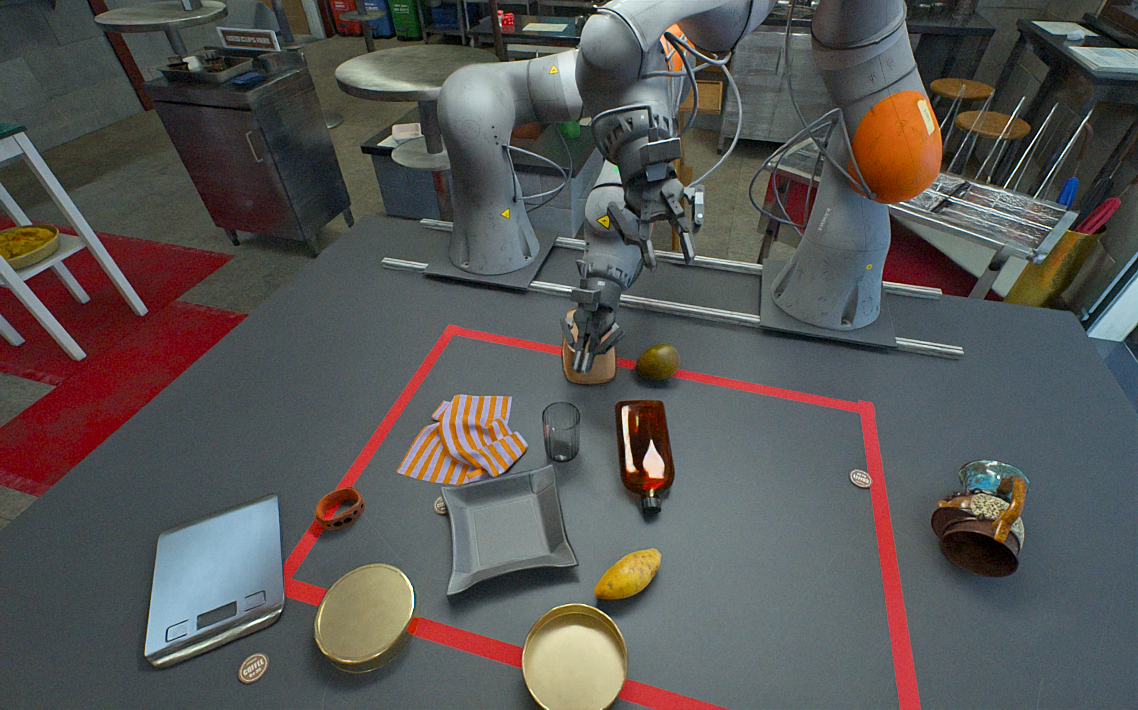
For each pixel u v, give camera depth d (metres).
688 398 1.085
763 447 0.993
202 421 1.057
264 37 2.654
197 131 2.609
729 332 1.233
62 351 2.497
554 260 1.462
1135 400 2.200
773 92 3.621
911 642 0.746
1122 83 2.214
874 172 0.957
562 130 3.109
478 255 1.345
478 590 0.806
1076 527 0.869
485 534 0.868
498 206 1.283
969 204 1.911
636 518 0.890
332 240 3.203
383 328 1.259
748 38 3.459
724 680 0.714
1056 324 1.239
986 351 1.176
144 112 4.888
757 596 0.795
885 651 0.738
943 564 0.827
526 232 1.378
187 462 0.985
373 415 1.062
